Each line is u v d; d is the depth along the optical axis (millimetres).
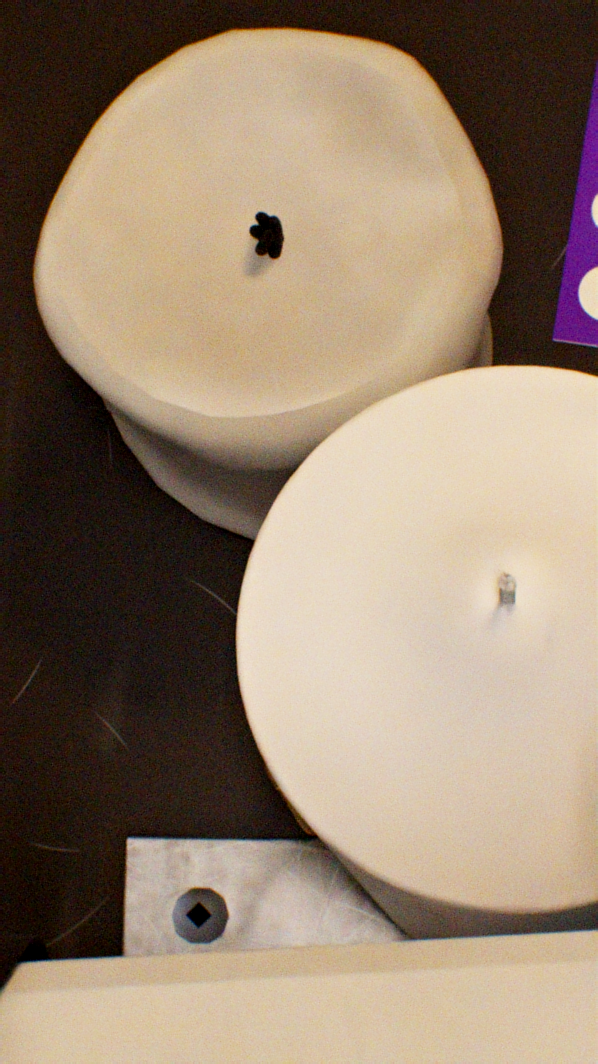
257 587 291
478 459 286
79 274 358
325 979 160
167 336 357
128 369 354
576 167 433
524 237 431
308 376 356
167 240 363
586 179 431
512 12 440
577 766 274
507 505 279
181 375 353
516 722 273
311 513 291
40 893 414
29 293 437
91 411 431
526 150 434
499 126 436
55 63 446
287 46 366
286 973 161
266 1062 152
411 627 276
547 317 427
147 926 410
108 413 431
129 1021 157
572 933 166
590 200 430
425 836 279
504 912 278
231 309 362
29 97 445
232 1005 158
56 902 413
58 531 427
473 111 437
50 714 420
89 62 445
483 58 439
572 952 162
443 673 273
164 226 363
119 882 413
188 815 415
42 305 359
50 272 358
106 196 363
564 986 158
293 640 286
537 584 268
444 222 364
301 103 366
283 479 378
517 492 281
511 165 434
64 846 415
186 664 420
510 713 272
